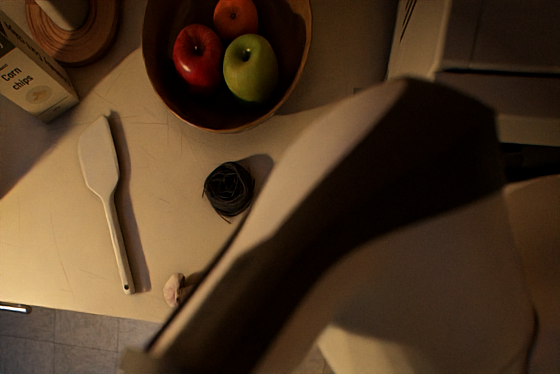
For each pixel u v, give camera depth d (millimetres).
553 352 152
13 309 886
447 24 265
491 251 130
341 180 112
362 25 519
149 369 100
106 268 630
